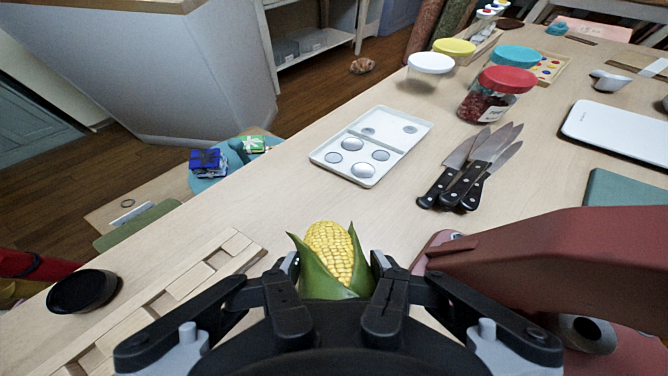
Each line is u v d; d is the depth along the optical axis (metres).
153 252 0.272
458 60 0.566
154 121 1.304
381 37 2.704
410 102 0.472
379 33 2.728
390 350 0.065
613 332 0.204
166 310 0.221
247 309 0.118
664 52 0.656
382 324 0.070
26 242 1.121
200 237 0.285
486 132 0.388
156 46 0.860
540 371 0.067
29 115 1.322
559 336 0.208
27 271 0.411
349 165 0.359
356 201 0.323
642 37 2.750
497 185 0.348
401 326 0.071
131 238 0.282
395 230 0.298
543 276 0.138
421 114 0.449
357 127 0.414
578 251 0.112
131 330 0.201
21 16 0.806
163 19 0.763
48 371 0.183
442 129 0.423
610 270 0.104
